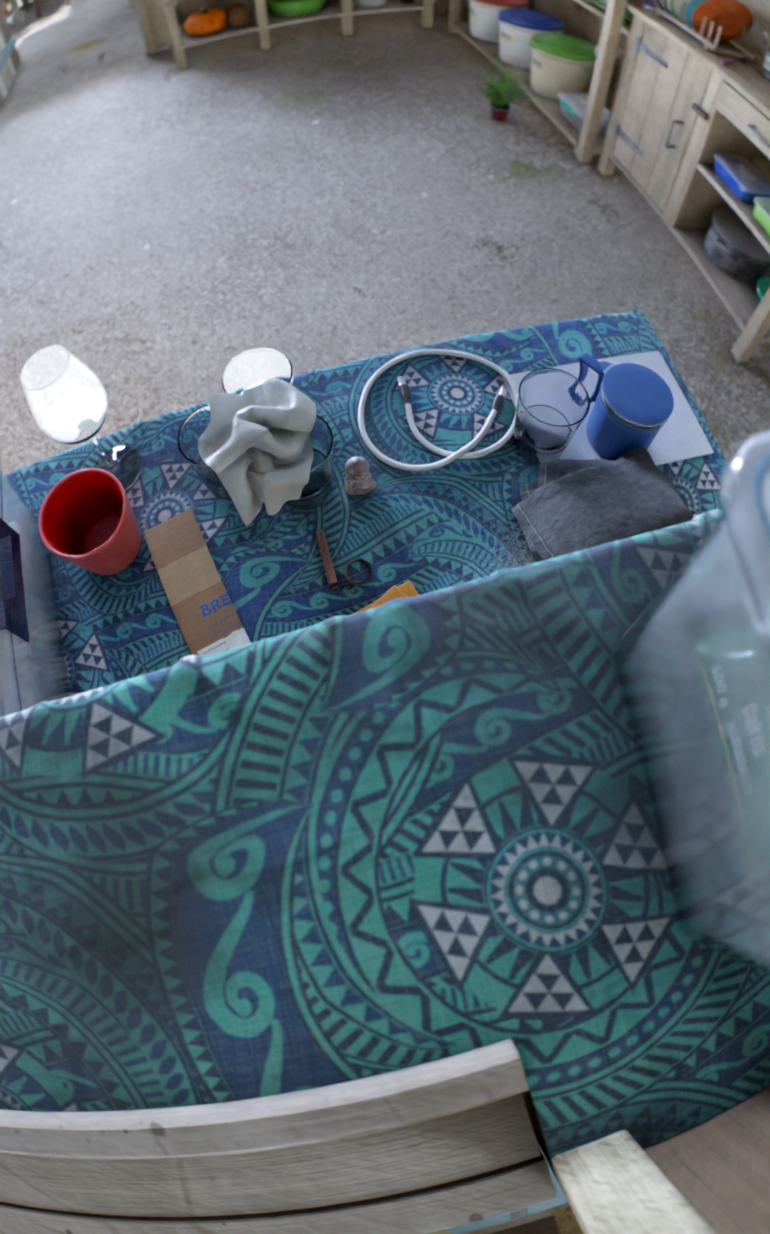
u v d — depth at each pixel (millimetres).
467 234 1974
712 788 355
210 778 362
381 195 2035
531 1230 1201
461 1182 330
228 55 2438
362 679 375
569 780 359
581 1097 310
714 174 1530
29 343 1902
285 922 342
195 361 1846
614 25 1413
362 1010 329
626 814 353
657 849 347
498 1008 327
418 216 2000
